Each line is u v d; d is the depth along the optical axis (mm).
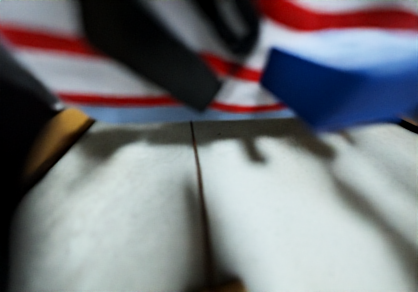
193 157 232
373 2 85
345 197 197
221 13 75
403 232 167
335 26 94
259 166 229
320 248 147
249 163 232
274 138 293
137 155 226
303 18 87
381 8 89
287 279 126
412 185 225
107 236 140
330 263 138
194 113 150
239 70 112
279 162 240
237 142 273
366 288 126
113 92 110
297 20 87
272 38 94
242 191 191
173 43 69
